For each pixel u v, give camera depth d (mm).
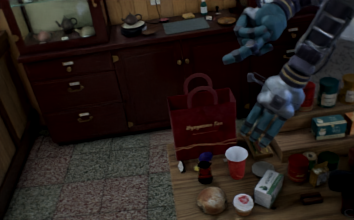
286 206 1155
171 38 2284
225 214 1156
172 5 2556
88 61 2334
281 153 1305
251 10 1157
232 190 1240
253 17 1136
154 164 2456
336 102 1378
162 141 2663
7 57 2582
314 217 1107
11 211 2238
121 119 2619
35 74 2345
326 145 1291
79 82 2413
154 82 2475
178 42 2326
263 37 1096
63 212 2180
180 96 1353
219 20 2388
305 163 1204
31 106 2901
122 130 2676
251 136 1127
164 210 2102
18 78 2723
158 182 2304
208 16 2443
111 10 2528
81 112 2548
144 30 2350
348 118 1298
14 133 2450
